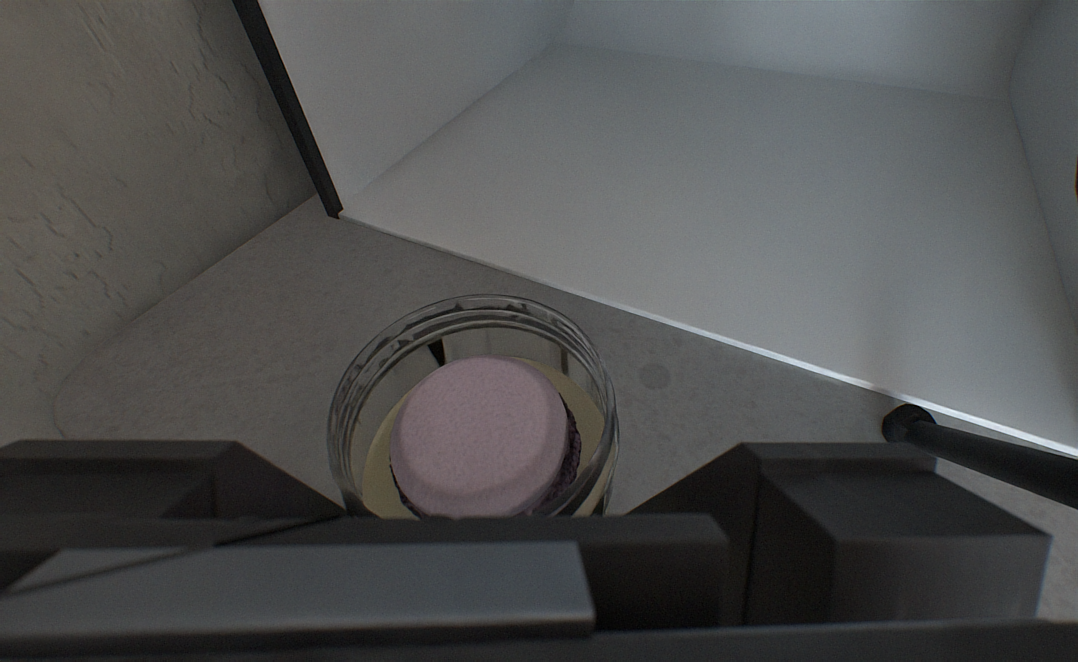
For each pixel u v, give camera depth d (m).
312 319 0.255
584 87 0.426
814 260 0.262
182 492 0.052
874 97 0.388
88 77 0.230
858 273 0.253
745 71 0.433
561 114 0.393
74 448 0.057
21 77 0.210
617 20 0.503
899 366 0.213
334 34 0.276
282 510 0.075
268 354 0.240
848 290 0.246
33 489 0.052
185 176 0.280
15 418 0.247
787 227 0.282
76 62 0.224
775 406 0.207
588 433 0.137
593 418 0.140
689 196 0.307
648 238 0.281
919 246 0.265
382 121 0.329
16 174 0.219
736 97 0.399
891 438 0.189
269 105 0.310
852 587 0.050
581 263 0.269
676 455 0.194
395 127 0.341
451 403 0.119
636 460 0.193
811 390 0.211
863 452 0.066
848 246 0.268
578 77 0.442
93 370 0.238
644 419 0.206
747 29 0.459
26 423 0.251
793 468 0.063
